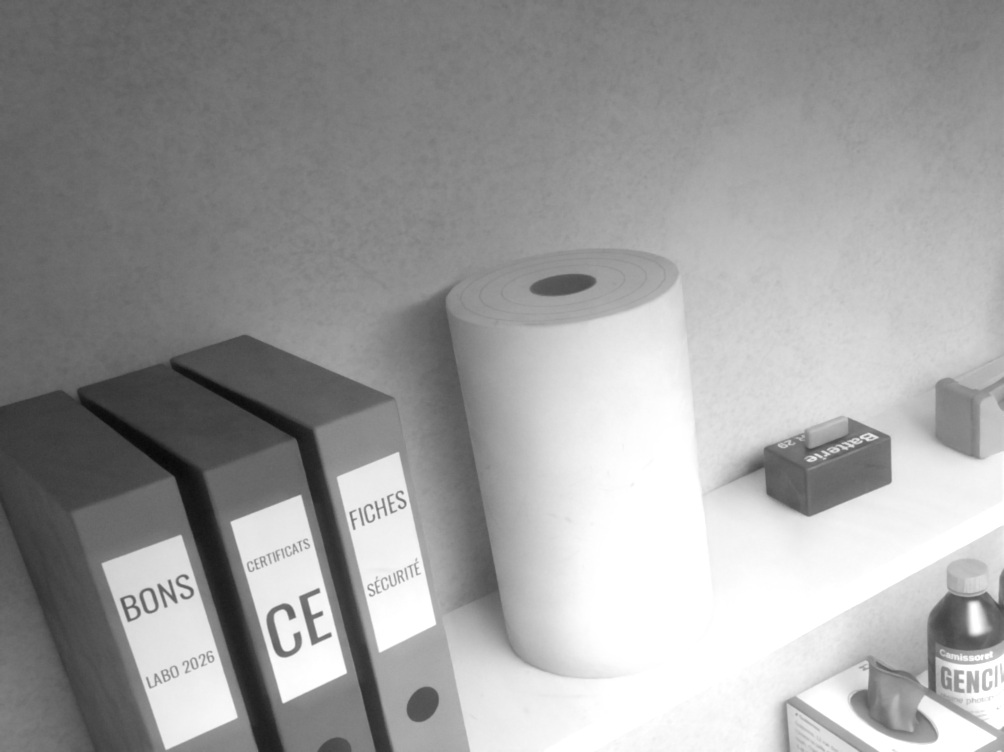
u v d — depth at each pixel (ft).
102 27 2.553
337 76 2.837
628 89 3.275
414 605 2.611
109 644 2.318
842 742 4.115
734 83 3.464
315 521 2.401
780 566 3.441
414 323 3.118
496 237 3.179
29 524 2.484
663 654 3.099
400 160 2.975
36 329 2.640
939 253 4.140
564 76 3.159
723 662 3.130
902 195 3.963
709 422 3.779
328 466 2.399
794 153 3.659
